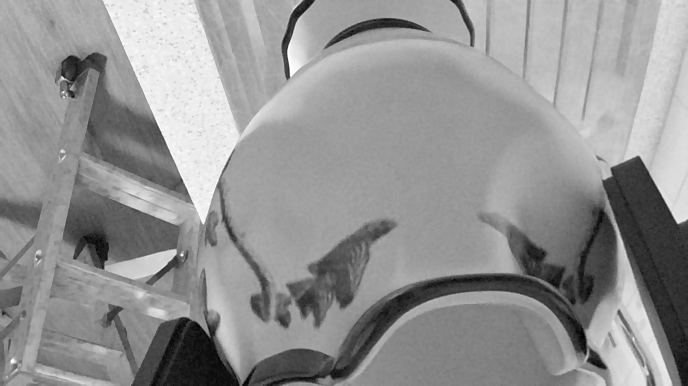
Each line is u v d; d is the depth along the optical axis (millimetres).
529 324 60
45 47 1638
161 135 1870
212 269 110
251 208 103
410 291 52
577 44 606
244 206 105
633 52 615
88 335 2540
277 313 94
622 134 699
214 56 561
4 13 1562
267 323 96
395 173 84
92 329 2512
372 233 78
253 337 98
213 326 112
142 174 1964
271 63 581
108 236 2138
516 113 96
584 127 690
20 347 1227
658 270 65
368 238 78
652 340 817
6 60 1650
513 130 92
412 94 100
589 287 85
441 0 170
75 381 1246
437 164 83
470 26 174
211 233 113
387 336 53
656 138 720
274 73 588
